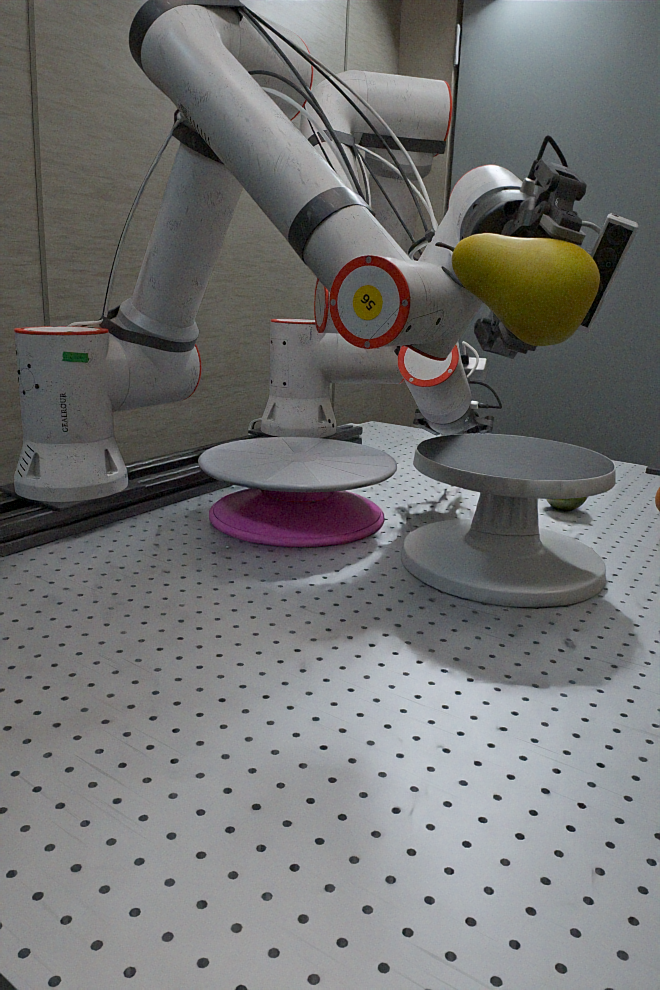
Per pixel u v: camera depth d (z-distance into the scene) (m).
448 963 0.338
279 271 1.680
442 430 1.034
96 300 1.260
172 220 0.869
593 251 0.535
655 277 1.704
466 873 0.394
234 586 0.763
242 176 0.649
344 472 0.909
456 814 0.441
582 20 1.657
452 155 1.948
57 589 0.735
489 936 0.354
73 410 0.864
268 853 0.404
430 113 1.069
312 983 0.332
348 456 0.995
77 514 0.890
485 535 0.818
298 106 0.684
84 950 0.335
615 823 0.436
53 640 0.631
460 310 0.673
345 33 1.710
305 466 0.931
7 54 1.029
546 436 1.949
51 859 0.390
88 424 0.880
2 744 0.486
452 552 0.837
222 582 0.772
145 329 0.928
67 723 0.514
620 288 1.755
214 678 0.584
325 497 0.960
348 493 1.036
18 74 1.050
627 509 1.101
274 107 0.645
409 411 2.169
